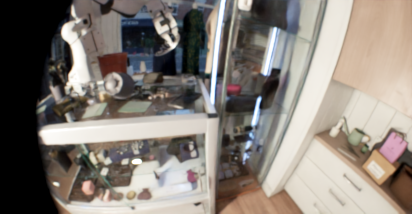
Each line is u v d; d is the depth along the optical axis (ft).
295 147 2.506
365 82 1.307
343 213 1.903
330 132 2.598
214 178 1.802
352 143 2.383
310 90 2.094
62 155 0.784
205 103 1.624
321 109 2.085
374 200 1.415
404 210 0.906
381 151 1.531
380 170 1.442
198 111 2.781
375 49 1.100
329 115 2.427
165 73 7.299
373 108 2.203
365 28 1.131
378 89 1.170
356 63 1.368
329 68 1.715
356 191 1.735
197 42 7.265
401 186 1.105
